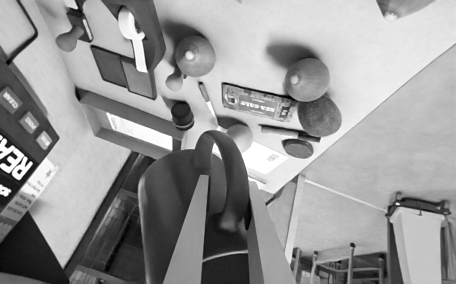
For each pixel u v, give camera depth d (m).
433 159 1.931
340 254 4.469
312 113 0.486
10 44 0.535
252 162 0.832
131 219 2.094
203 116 0.708
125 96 0.742
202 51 0.457
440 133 1.717
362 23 0.391
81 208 1.201
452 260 2.467
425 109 1.598
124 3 0.413
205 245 0.156
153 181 0.207
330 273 5.408
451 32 0.372
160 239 0.170
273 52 0.477
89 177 1.160
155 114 0.773
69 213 1.103
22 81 0.590
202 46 0.458
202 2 0.439
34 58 0.597
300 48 0.455
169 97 0.683
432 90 1.484
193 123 0.699
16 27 0.535
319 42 0.436
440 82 1.434
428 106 1.576
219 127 0.725
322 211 3.257
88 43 0.606
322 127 0.488
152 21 0.471
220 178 0.208
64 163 0.877
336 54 0.444
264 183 0.908
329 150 2.208
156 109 0.749
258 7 0.418
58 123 0.766
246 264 0.212
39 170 0.762
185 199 0.183
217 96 0.623
